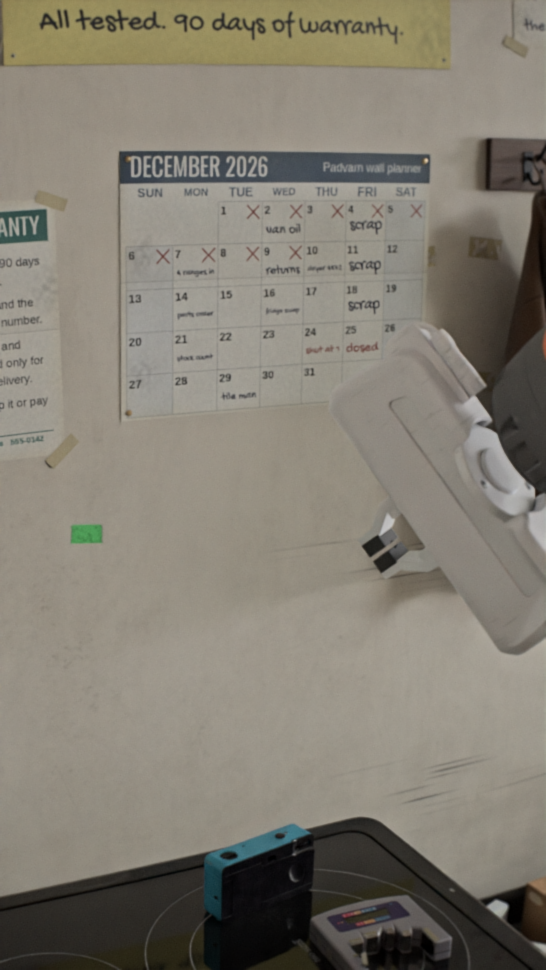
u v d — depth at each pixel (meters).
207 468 2.409
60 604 2.363
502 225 2.528
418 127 2.407
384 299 2.464
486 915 1.211
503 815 2.902
